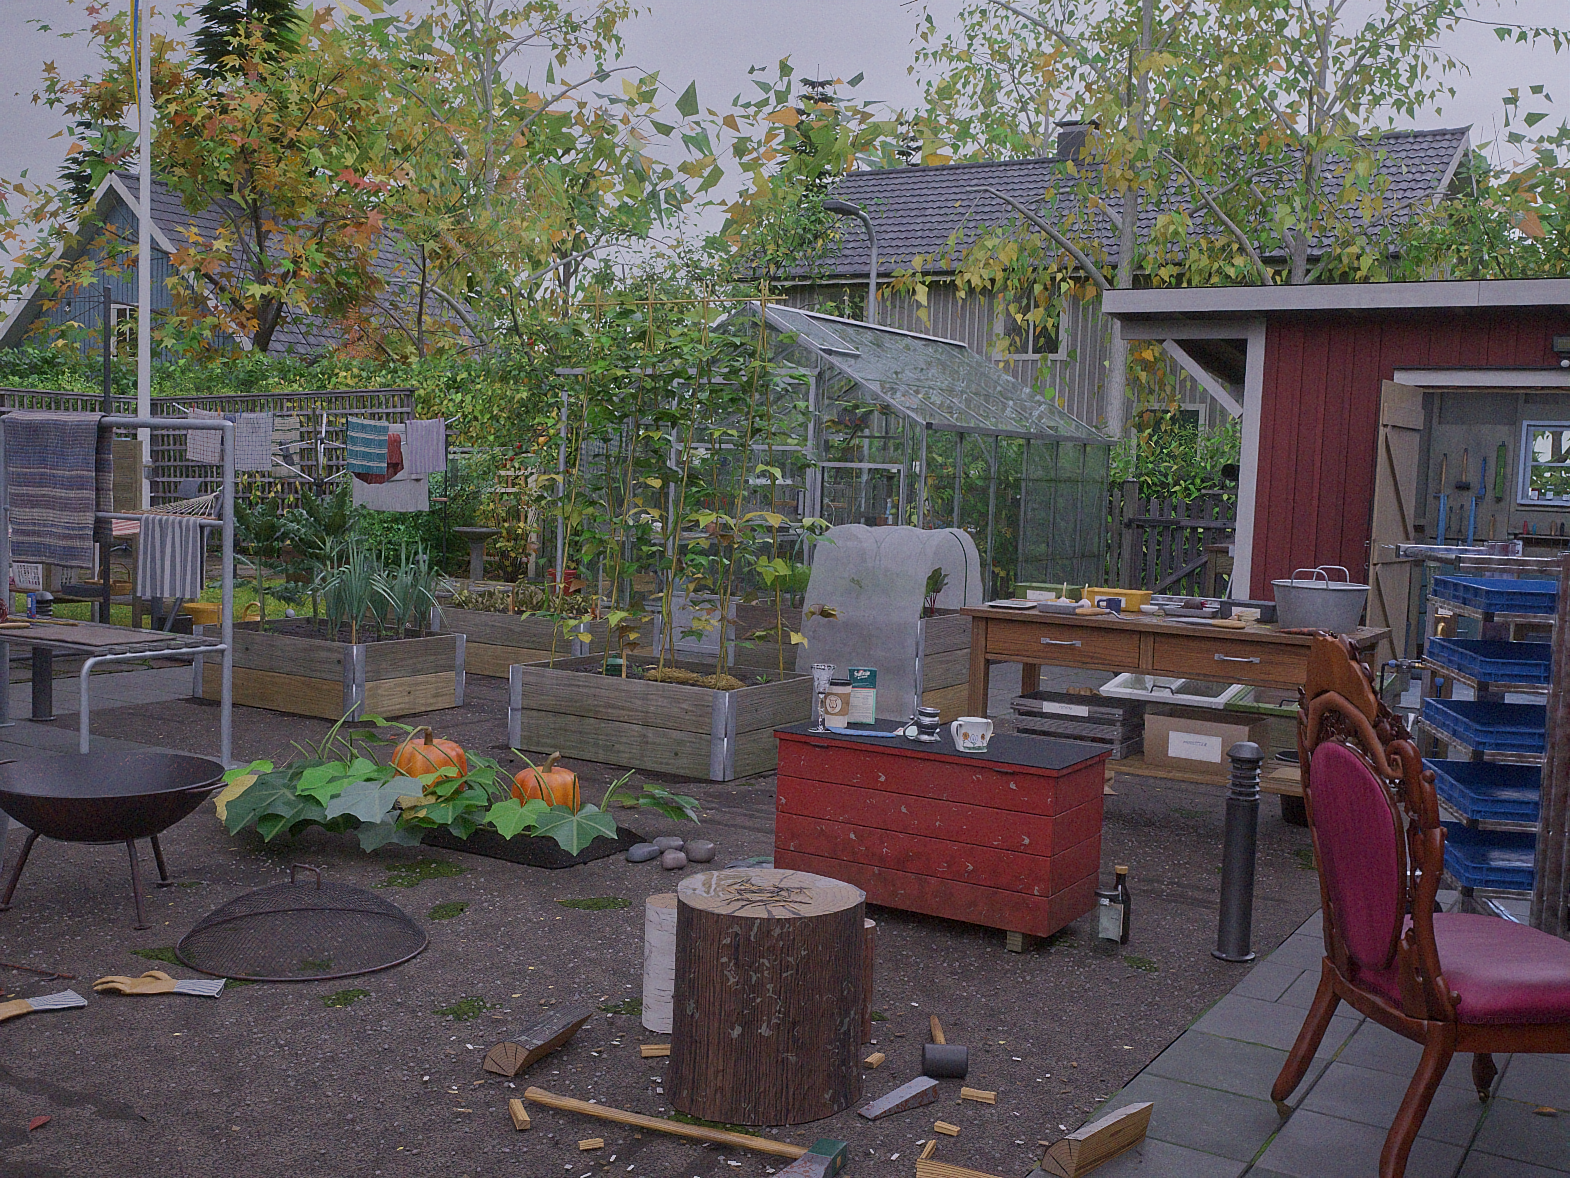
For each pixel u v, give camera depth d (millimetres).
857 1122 3341
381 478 13456
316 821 5391
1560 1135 3410
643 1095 3446
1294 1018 4094
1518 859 4666
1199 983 4365
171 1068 3486
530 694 7379
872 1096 3481
